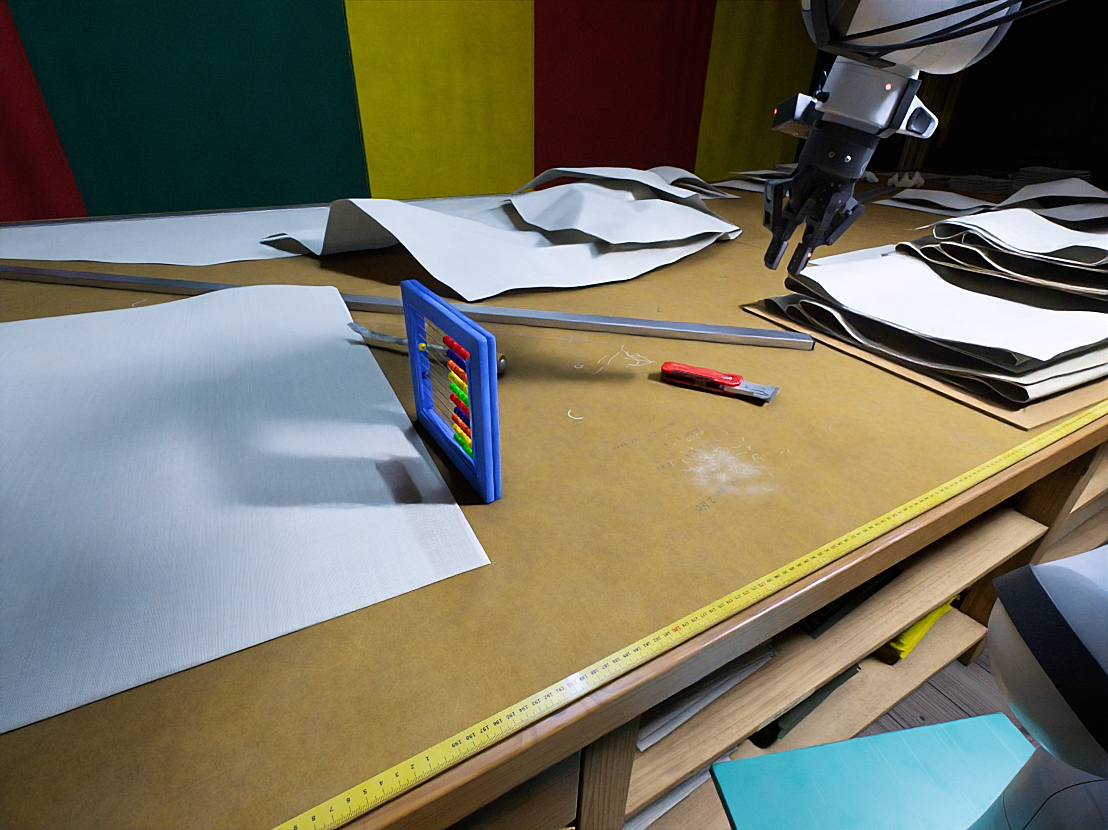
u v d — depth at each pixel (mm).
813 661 846
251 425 709
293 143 2890
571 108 3549
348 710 384
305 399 774
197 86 2607
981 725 582
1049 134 4676
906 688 1147
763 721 763
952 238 1420
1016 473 655
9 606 454
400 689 399
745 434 718
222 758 355
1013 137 4849
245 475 615
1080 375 816
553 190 1822
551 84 3428
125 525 542
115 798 334
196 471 621
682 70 3837
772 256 704
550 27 3276
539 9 3202
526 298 1192
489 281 1187
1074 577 262
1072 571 266
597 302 1178
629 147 3879
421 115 3136
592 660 423
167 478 609
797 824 498
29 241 1543
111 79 2452
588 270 1271
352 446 672
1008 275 1185
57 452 648
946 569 1021
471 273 1204
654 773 700
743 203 2414
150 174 2660
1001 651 280
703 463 658
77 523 543
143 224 1771
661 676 420
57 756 354
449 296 1194
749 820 500
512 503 585
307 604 462
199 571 492
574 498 595
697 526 559
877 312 978
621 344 976
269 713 381
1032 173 2708
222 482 603
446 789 342
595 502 589
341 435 694
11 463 628
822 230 688
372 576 491
